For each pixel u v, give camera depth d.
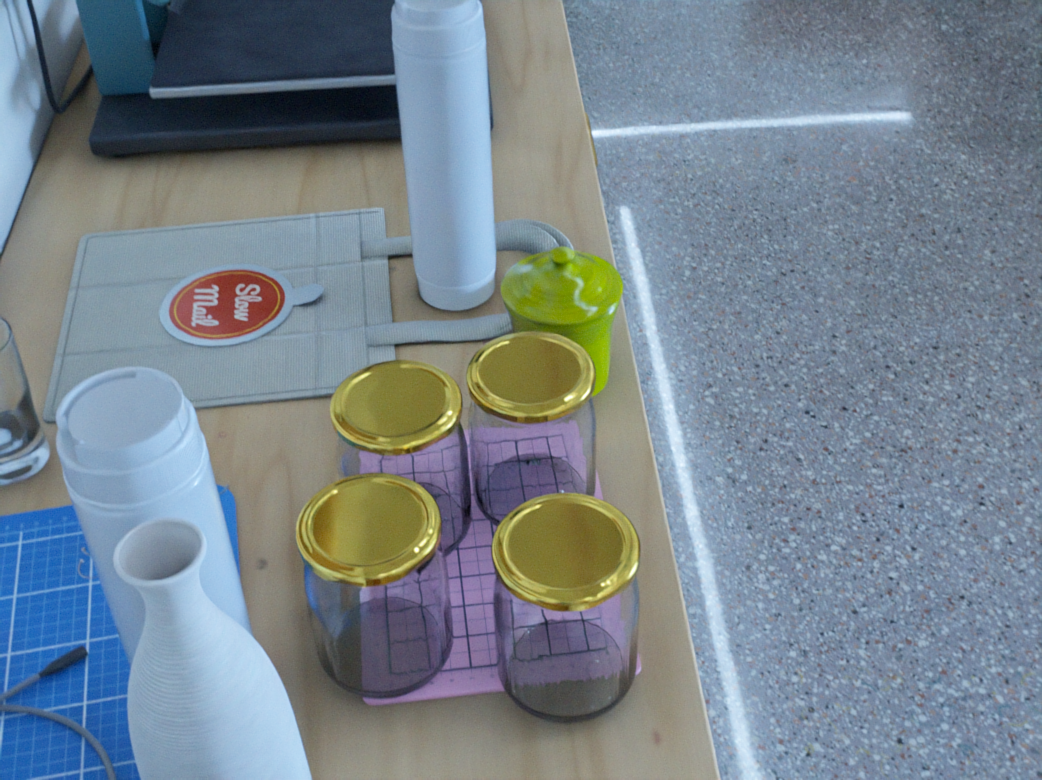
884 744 1.814
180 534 0.558
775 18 3.401
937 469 2.197
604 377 1.057
